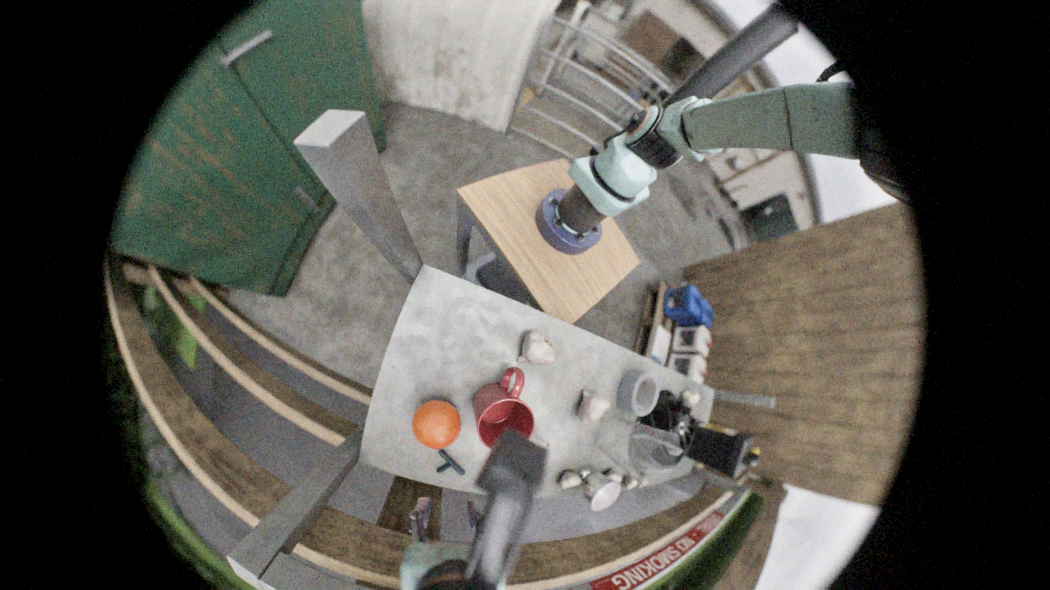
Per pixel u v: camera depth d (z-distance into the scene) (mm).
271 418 620
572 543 241
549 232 394
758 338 864
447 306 319
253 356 622
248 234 363
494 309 342
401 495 289
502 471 57
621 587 92
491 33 474
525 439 75
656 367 452
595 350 395
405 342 294
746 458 244
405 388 286
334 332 839
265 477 110
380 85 822
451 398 306
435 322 311
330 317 837
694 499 379
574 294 433
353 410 826
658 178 1932
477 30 452
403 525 216
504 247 396
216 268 251
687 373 1128
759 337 857
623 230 1507
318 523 114
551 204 387
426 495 321
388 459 260
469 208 389
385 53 535
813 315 446
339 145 61
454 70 757
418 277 309
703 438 392
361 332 889
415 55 605
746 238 3853
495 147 1233
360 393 594
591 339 394
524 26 412
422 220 1036
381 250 207
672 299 1289
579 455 363
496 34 480
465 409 310
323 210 783
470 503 139
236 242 315
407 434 277
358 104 519
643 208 1667
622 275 486
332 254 859
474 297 334
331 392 797
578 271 443
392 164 996
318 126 51
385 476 820
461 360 318
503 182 412
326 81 271
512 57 634
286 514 67
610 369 403
